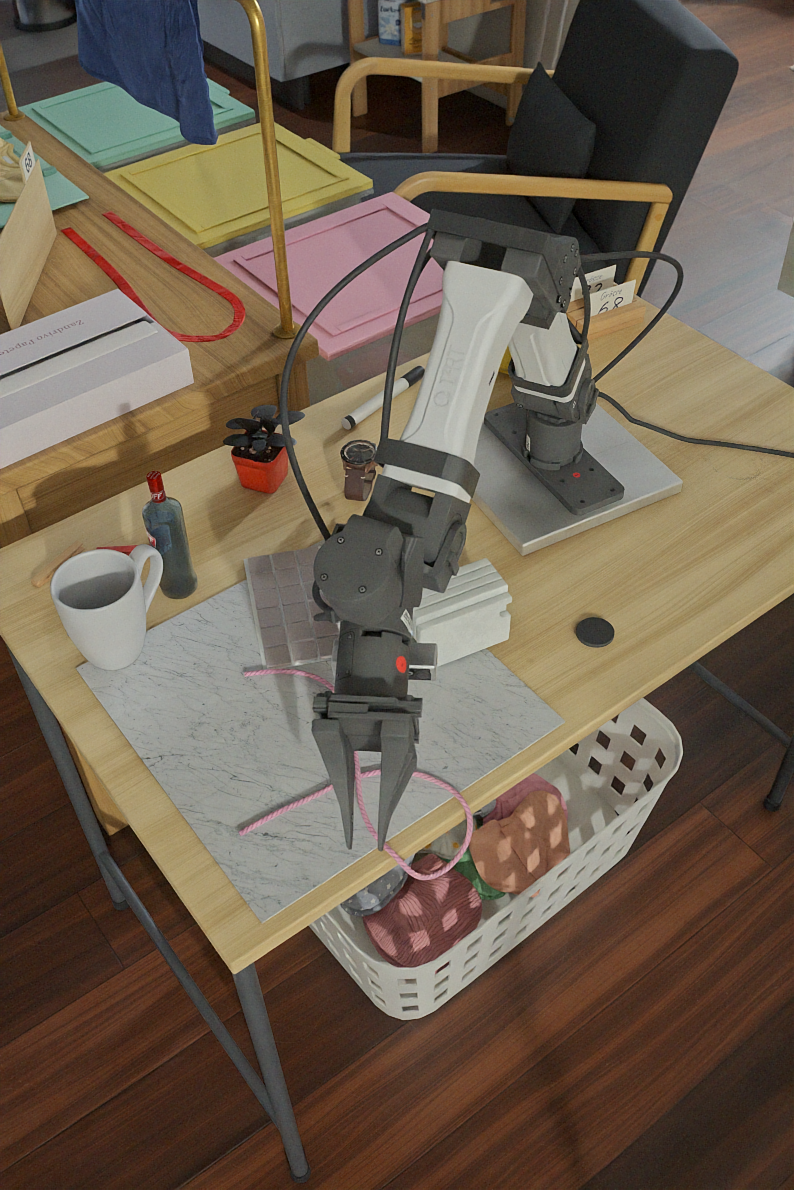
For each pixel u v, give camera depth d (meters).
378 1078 1.531
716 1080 1.518
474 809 1.002
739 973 1.626
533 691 1.082
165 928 1.693
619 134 2.295
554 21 3.385
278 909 0.923
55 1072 1.540
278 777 1.014
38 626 1.151
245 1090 1.522
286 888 0.936
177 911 1.712
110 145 2.086
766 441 1.341
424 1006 1.548
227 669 1.103
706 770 1.876
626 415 1.317
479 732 1.045
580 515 1.227
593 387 1.196
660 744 1.664
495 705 1.067
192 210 1.905
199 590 1.183
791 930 1.671
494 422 1.327
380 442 0.893
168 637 1.134
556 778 1.865
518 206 2.512
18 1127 1.488
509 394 1.413
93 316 1.392
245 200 1.926
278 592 1.175
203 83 1.288
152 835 0.977
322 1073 1.537
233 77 3.971
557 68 2.607
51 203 1.690
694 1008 1.591
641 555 1.209
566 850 1.746
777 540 1.222
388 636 0.854
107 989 1.625
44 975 1.641
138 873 1.759
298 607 1.155
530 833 1.689
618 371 1.444
